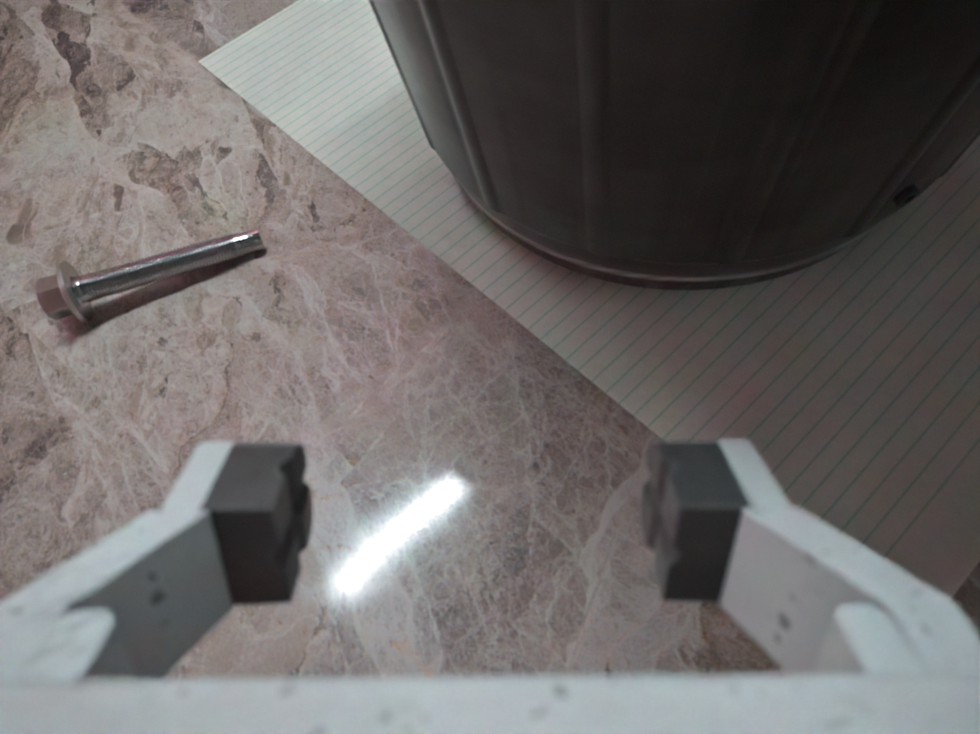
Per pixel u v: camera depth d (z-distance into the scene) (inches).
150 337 11.84
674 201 8.61
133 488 10.44
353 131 13.86
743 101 6.97
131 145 14.40
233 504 3.56
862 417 9.76
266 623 9.23
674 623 8.69
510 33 7.09
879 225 10.72
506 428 10.27
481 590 9.15
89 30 16.68
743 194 8.35
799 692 2.28
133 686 2.30
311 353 11.32
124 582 3.15
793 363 10.29
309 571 9.52
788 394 10.05
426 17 7.75
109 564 3.14
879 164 8.21
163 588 3.37
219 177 13.63
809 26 6.10
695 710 2.21
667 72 6.77
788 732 2.13
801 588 3.34
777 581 3.46
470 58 7.84
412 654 8.84
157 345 11.74
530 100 7.85
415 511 9.79
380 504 9.89
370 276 11.99
